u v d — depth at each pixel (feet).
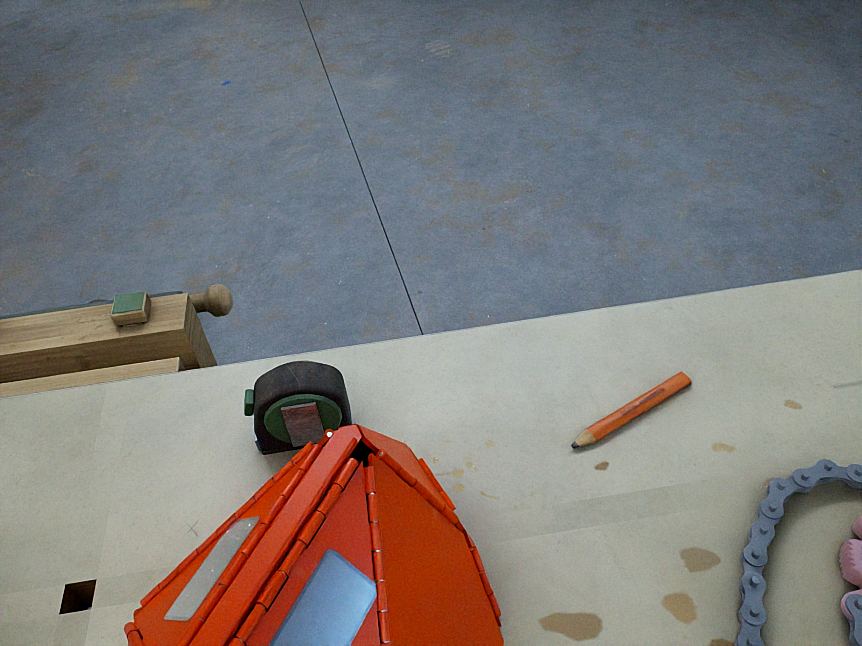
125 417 2.054
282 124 8.525
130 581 1.714
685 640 1.541
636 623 1.571
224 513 1.822
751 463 1.822
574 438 1.907
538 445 1.900
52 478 1.929
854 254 6.387
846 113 7.909
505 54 9.350
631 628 1.565
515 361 2.101
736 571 1.635
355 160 7.909
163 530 1.801
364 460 1.642
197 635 1.073
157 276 6.799
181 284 6.700
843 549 1.616
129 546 1.777
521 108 8.421
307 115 8.629
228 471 1.907
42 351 2.277
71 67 9.912
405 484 1.384
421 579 1.347
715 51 9.043
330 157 7.981
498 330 2.190
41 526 1.831
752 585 1.561
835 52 8.831
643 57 9.058
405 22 10.192
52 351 2.282
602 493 1.791
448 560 1.449
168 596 1.285
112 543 1.786
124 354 2.335
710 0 10.036
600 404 1.977
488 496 1.806
